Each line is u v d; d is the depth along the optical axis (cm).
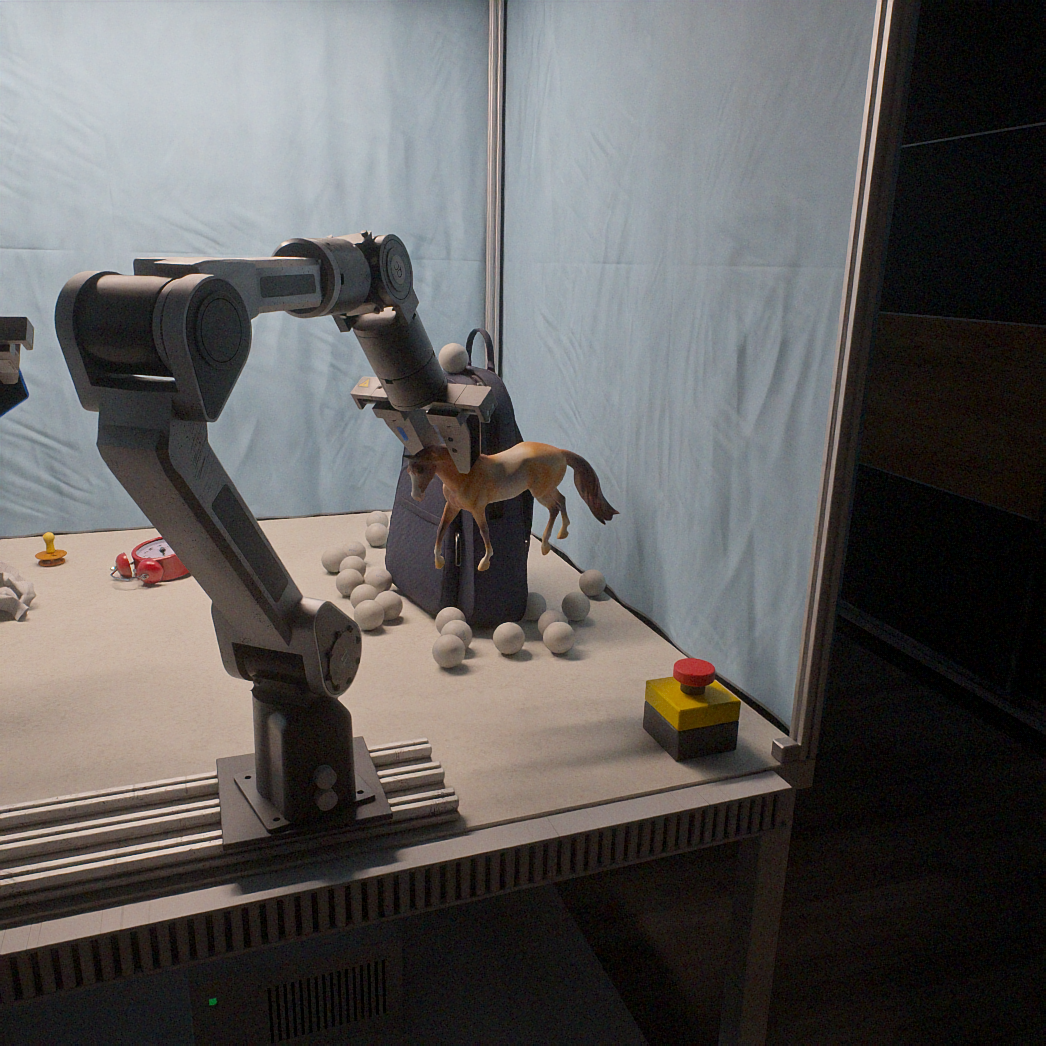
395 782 76.8
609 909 182.8
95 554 138.9
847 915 182.8
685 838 78.7
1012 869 198.3
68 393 143.2
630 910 182.6
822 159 80.3
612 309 121.2
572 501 139.7
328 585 128.2
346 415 160.1
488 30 150.7
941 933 178.5
